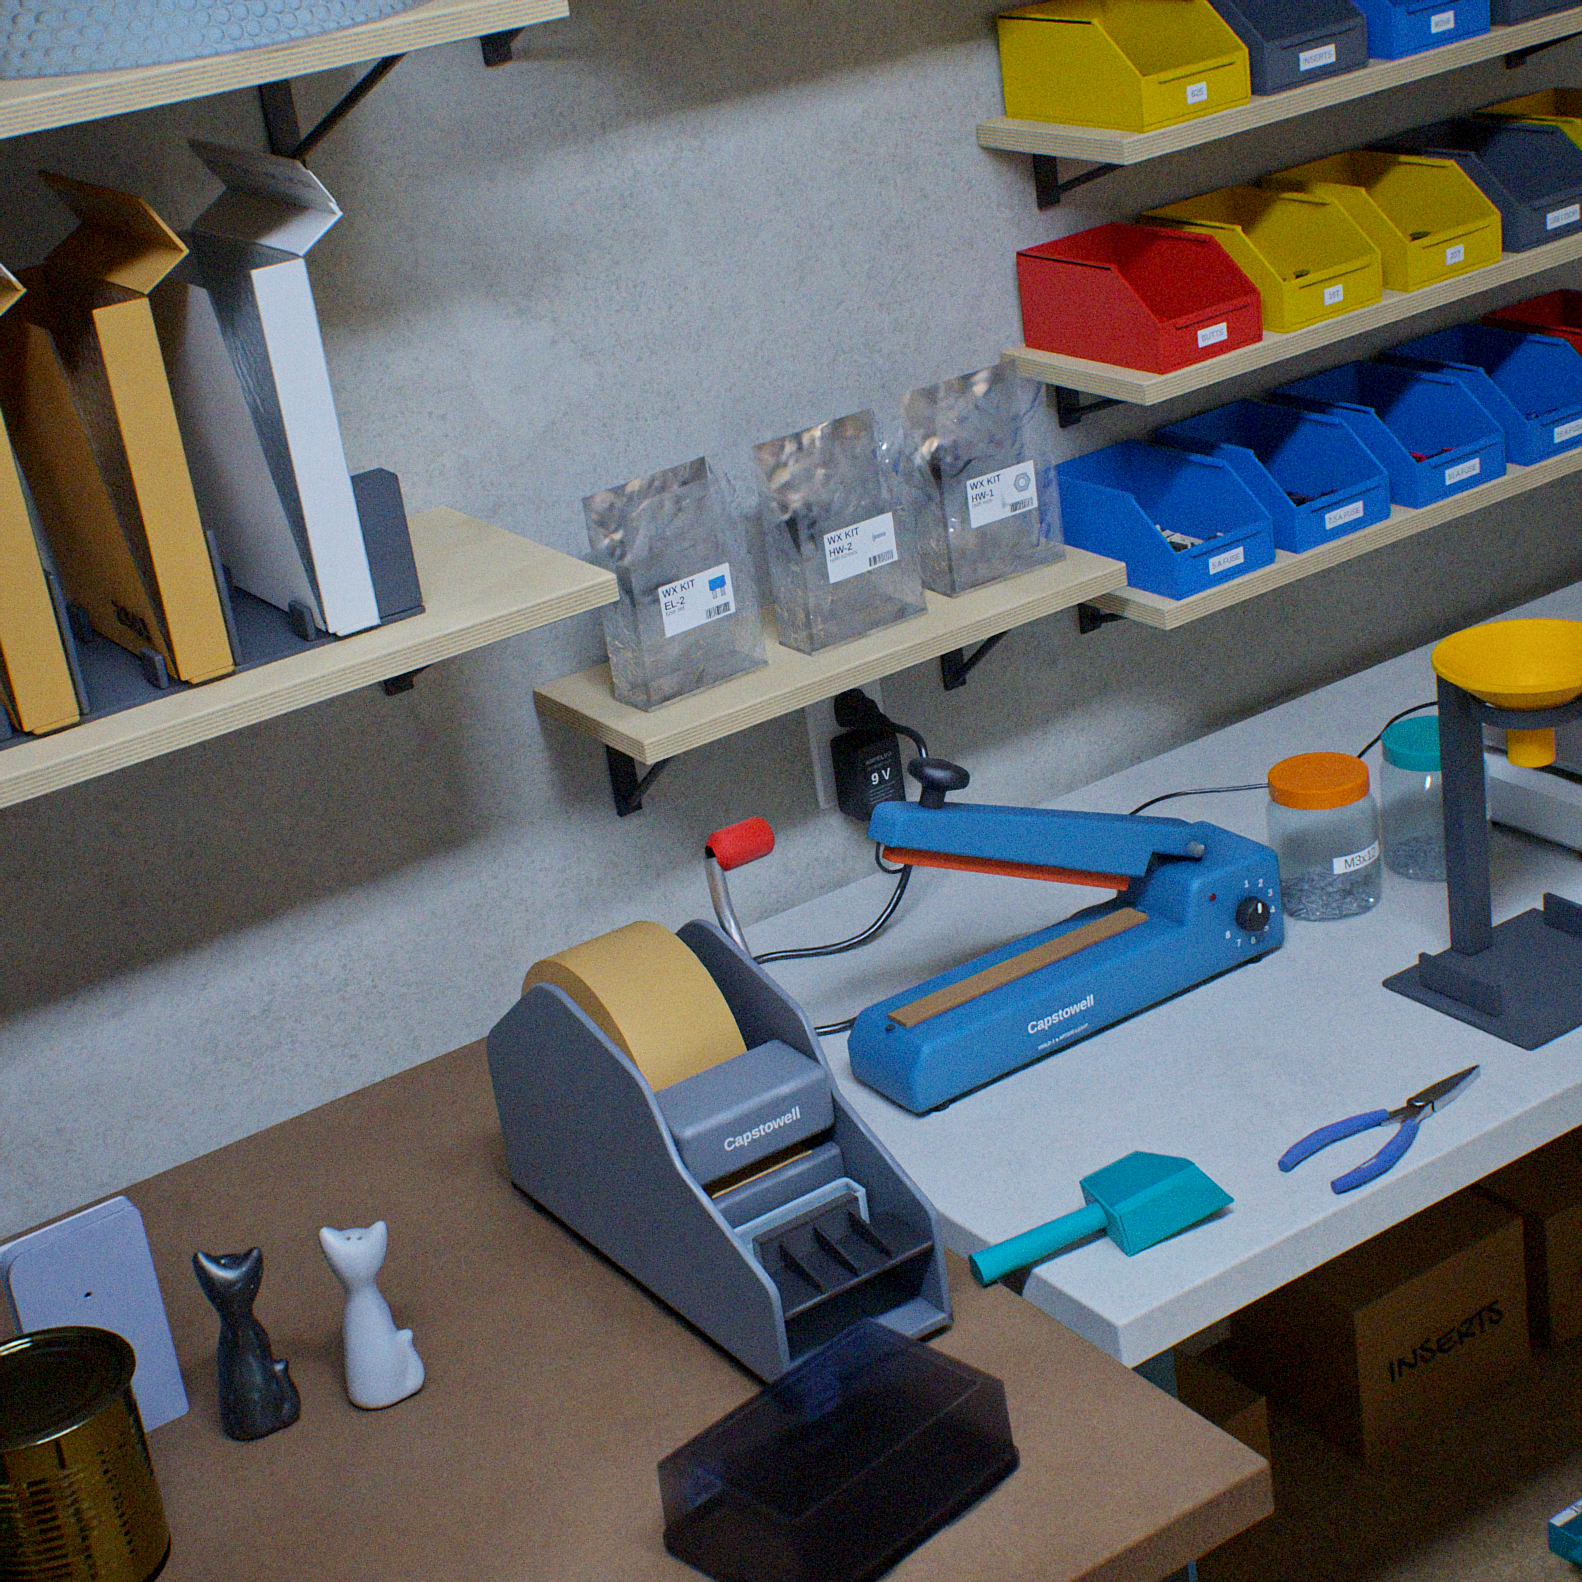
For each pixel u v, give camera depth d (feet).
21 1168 6.257
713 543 6.404
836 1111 5.469
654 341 6.624
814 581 6.711
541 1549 4.965
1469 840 6.344
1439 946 6.557
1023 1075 6.257
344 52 4.986
